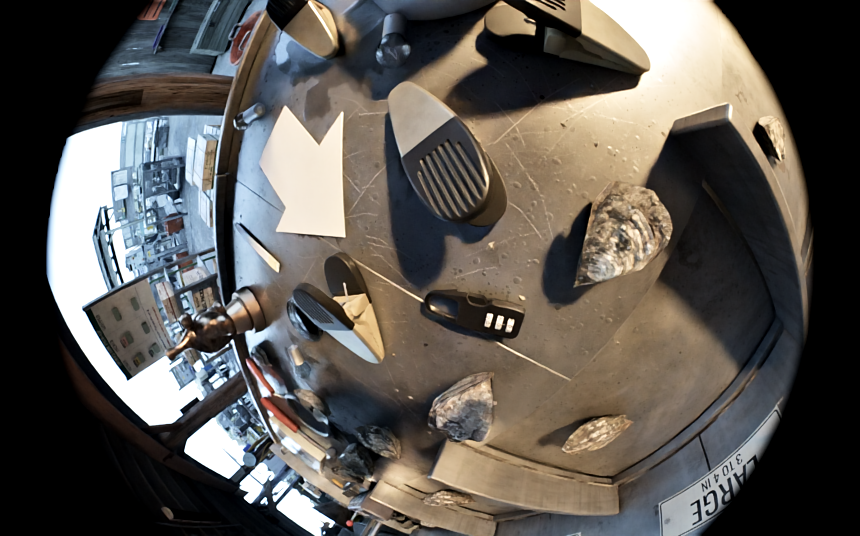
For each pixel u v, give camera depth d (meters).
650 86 0.069
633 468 0.159
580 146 0.103
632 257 0.083
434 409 0.166
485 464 0.197
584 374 0.158
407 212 0.151
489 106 0.113
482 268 0.145
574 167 0.108
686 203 0.083
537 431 0.194
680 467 0.092
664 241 0.070
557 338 0.142
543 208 0.122
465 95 0.115
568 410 0.174
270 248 0.217
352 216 0.167
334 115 0.145
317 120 0.151
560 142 0.106
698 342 0.107
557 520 0.204
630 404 0.148
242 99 0.174
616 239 0.086
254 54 0.145
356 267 0.174
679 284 0.109
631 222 0.078
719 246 0.084
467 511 0.336
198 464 1.329
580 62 0.083
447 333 0.170
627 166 0.095
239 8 0.854
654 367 0.131
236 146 0.197
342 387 0.252
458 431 0.162
